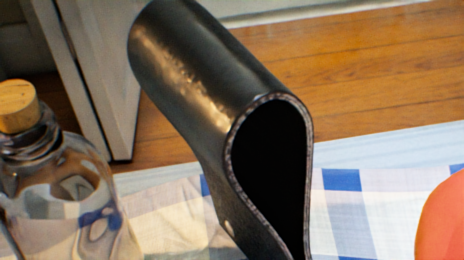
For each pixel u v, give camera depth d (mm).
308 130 277
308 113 272
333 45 1796
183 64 275
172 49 279
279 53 1796
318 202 377
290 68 1766
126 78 1664
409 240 362
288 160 296
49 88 1793
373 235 365
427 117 1652
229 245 368
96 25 1477
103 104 1532
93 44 1452
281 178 305
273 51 1801
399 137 398
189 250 368
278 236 300
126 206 385
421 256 289
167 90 281
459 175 297
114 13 1598
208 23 282
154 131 1692
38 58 1796
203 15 286
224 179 275
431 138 396
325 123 1666
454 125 401
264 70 270
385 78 1725
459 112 1653
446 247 283
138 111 1729
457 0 1847
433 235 288
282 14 1865
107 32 1548
